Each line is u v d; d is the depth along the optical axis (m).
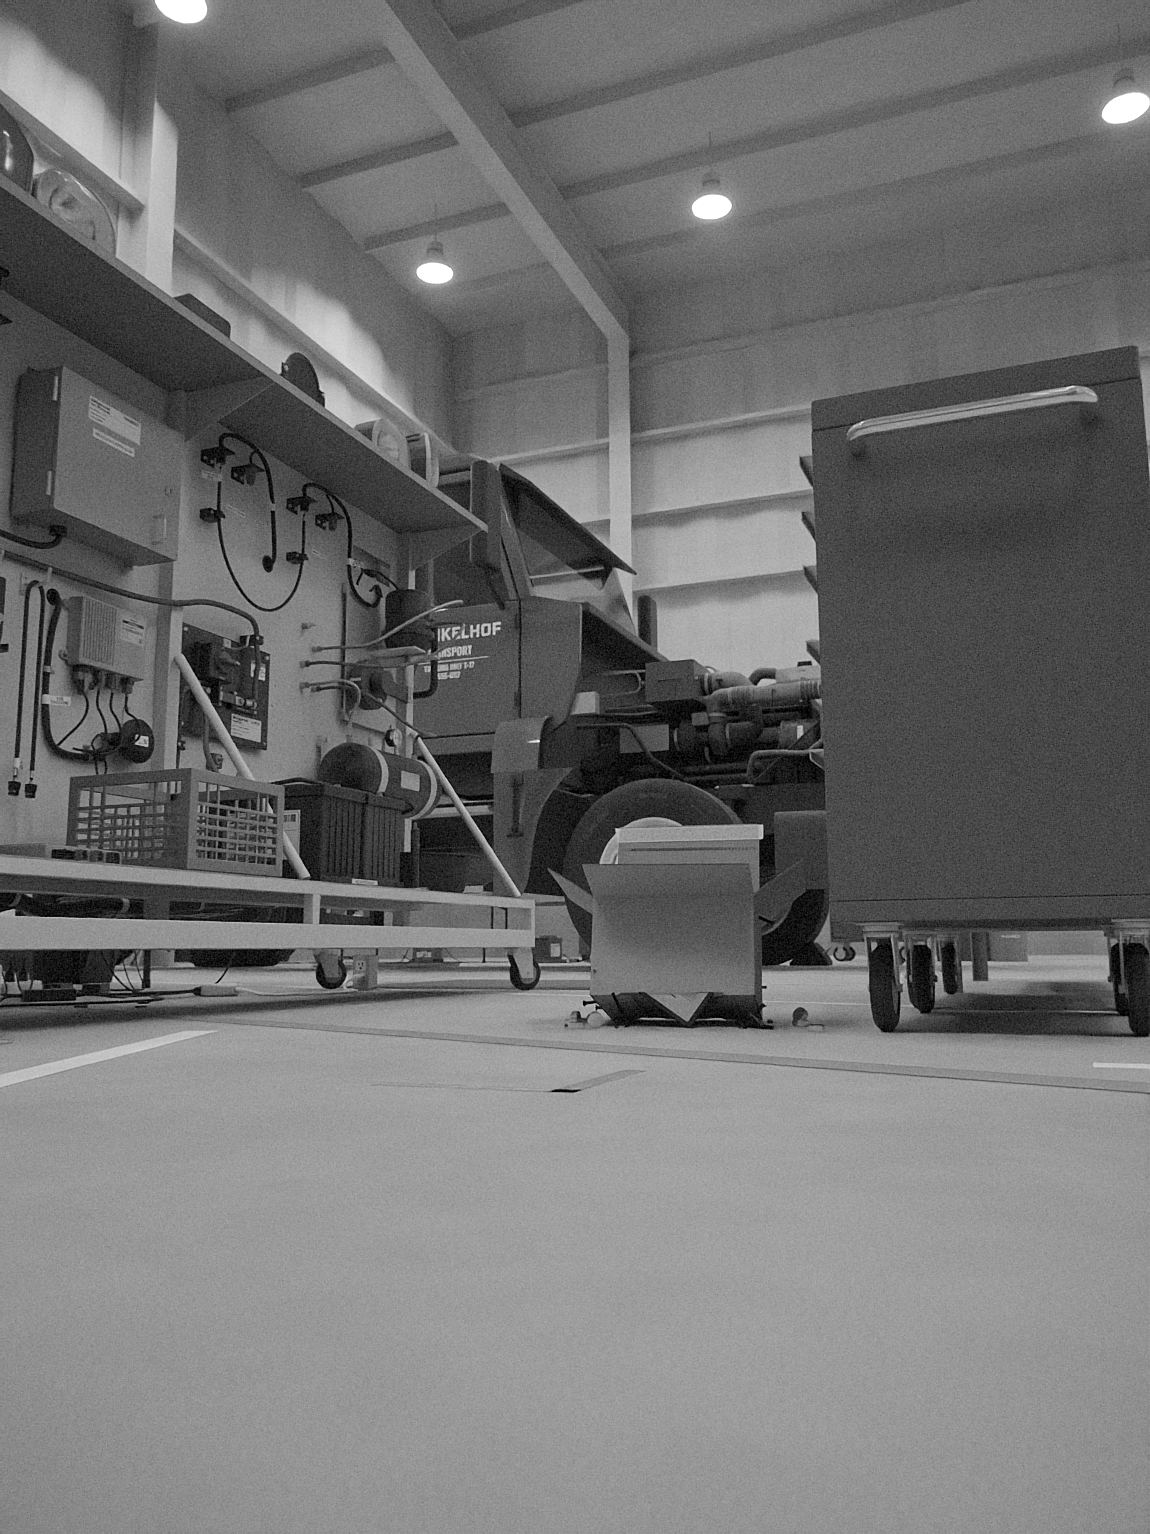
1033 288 16.203
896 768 1.723
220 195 14.129
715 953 1.901
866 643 1.765
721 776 6.948
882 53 13.517
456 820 7.483
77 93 12.082
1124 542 1.653
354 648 3.373
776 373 17.485
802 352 17.417
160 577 2.841
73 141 11.708
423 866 3.237
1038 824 1.642
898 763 1.723
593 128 14.717
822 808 6.635
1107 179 15.775
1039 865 1.634
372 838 2.877
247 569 3.159
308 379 3.070
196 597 2.961
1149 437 15.275
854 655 1.769
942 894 1.675
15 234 2.269
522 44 13.341
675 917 1.936
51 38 11.839
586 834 6.359
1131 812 1.601
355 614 3.600
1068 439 1.700
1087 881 1.609
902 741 1.725
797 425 17.287
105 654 2.608
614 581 8.860
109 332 2.630
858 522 1.795
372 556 3.860
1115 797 1.611
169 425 2.898
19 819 2.413
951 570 1.734
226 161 14.326
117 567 2.715
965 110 14.451
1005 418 1.737
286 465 3.355
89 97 12.212
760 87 14.037
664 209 16.343
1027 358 16.167
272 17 12.928
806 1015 1.957
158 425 2.683
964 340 16.519
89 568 2.635
